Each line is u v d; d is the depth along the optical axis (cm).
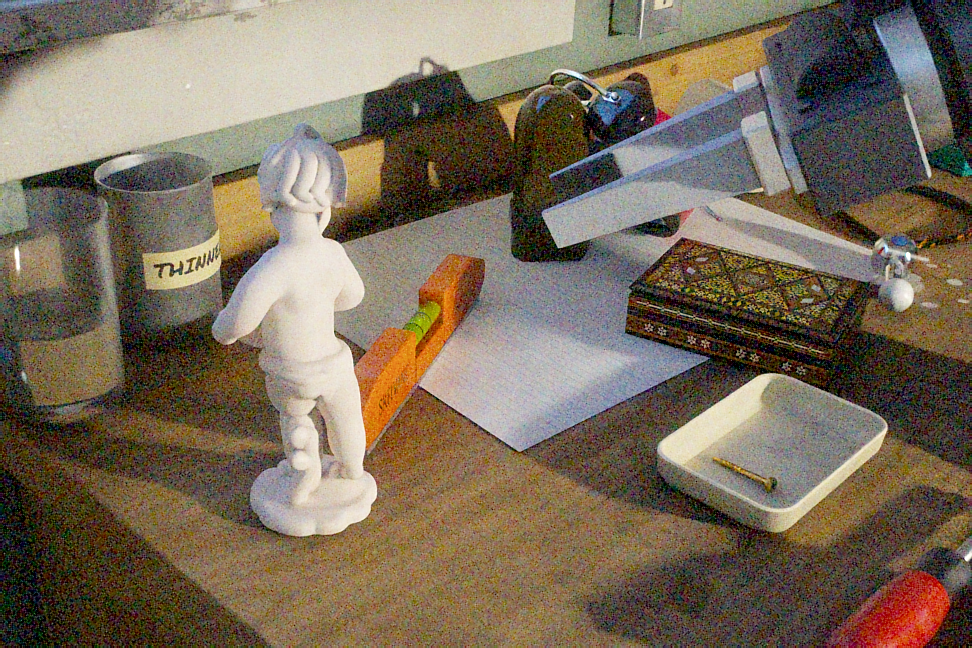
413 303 80.3
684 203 47.2
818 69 43.4
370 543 57.2
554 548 57.5
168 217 69.1
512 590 54.6
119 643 75.2
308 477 57.1
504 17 96.0
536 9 98.7
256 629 51.5
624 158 51.5
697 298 74.4
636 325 76.9
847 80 43.5
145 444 63.9
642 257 88.8
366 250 87.8
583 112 82.8
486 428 66.7
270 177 51.7
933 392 72.7
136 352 72.9
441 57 92.1
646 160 51.5
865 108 40.8
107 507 58.9
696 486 60.5
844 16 46.0
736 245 91.7
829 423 68.0
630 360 74.5
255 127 82.9
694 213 97.3
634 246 90.6
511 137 101.8
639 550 57.6
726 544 58.3
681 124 50.4
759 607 54.2
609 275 85.7
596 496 61.4
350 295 55.2
